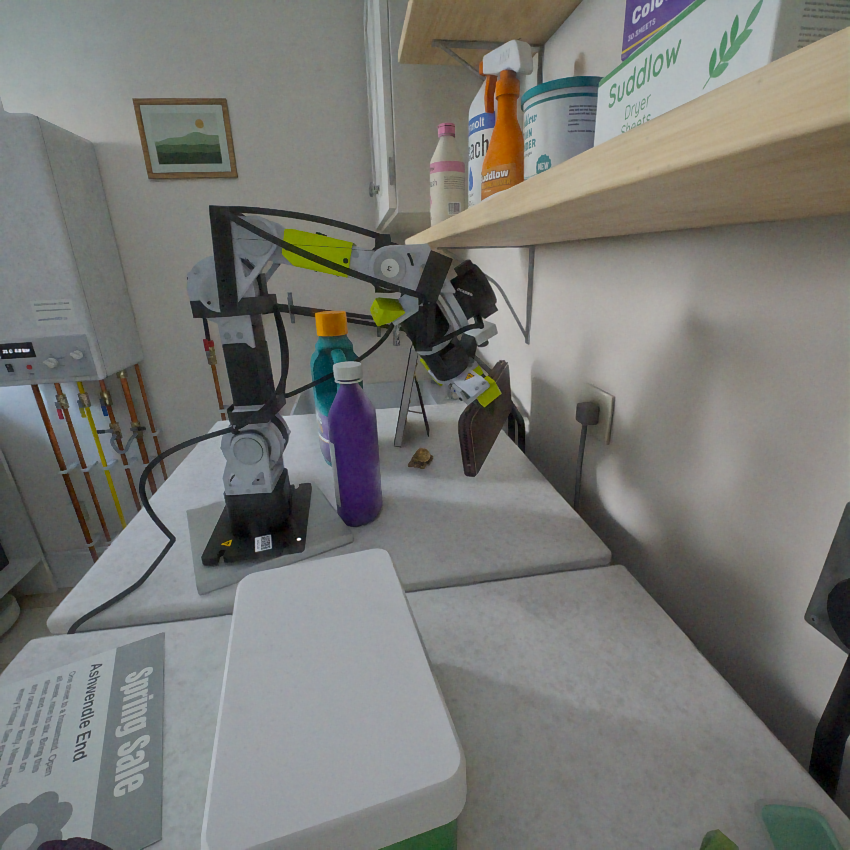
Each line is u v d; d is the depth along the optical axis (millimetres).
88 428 1735
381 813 205
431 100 928
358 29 1427
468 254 1470
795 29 172
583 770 324
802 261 369
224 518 626
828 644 370
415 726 242
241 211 455
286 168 1535
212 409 1788
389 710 252
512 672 406
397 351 1825
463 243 748
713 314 471
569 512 662
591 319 725
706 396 491
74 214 1292
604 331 689
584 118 453
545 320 905
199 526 623
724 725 350
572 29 700
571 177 230
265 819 201
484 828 291
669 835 283
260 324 558
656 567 604
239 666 282
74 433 1658
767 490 422
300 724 245
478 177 733
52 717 369
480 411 624
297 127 1497
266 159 1516
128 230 1523
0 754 338
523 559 561
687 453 528
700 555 518
